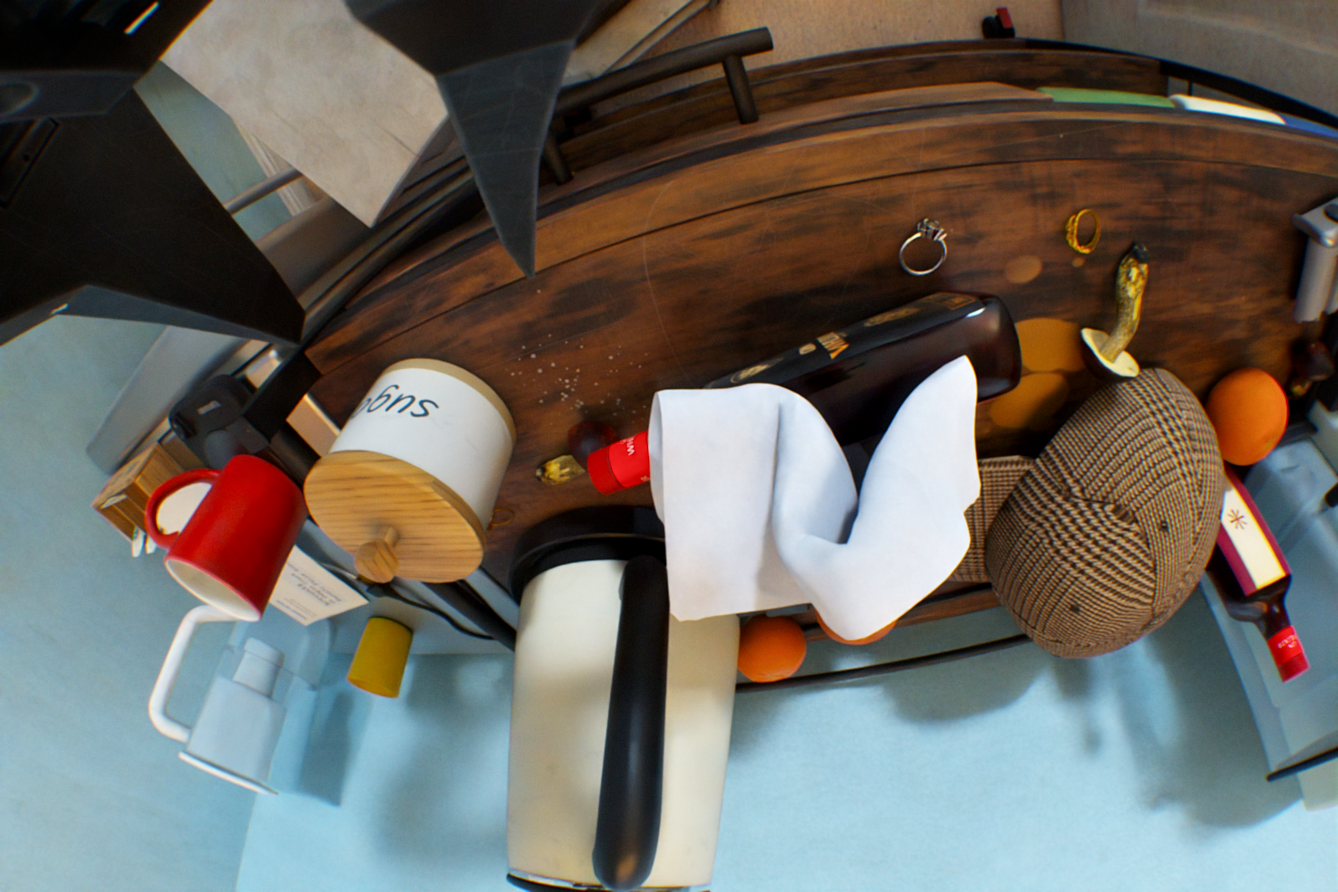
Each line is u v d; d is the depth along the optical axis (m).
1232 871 0.161
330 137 0.172
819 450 0.140
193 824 0.410
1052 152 0.126
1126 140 0.112
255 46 0.124
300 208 0.804
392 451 0.173
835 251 0.172
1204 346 0.171
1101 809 0.268
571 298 0.193
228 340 0.224
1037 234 0.153
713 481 0.152
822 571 0.107
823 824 0.362
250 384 0.247
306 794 0.524
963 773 0.345
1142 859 0.220
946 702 0.393
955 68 0.346
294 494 0.285
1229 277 0.138
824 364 0.158
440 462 0.185
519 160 0.057
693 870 0.202
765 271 0.181
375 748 0.552
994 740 0.352
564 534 0.288
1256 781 0.194
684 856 0.202
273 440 0.194
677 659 0.256
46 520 0.315
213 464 0.280
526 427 0.250
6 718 0.193
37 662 0.263
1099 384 0.204
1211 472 0.155
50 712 0.261
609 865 0.144
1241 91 0.171
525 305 0.196
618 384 0.228
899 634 0.455
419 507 0.181
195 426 0.250
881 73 0.367
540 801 0.210
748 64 0.685
